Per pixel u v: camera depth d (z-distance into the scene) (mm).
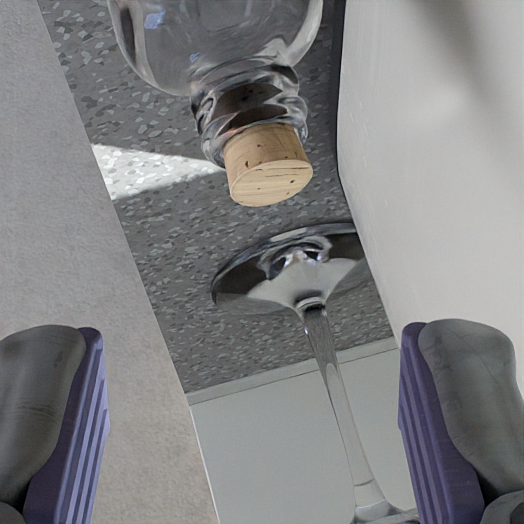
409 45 294
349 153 389
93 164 682
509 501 137
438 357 160
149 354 637
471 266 290
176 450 616
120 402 628
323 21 379
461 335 163
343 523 587
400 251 354
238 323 551
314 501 592
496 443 146
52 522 139
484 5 246
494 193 262
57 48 359
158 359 635
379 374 615
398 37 302
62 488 142
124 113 394
